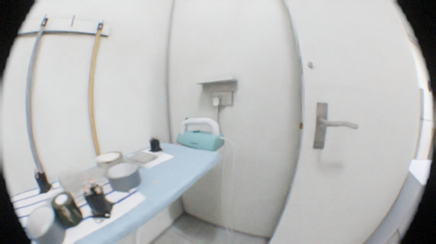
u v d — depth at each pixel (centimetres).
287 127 57.0
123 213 15.5
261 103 61.2
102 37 36.7
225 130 72.7
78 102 33.6
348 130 25.6
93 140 38.7
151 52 69.8
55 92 21.1
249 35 56.5
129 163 29.1
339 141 27.7
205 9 63.7
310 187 33.8
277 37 50.2
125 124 59.8
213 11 61.7
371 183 19.2
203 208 93.7
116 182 20.8
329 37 22.8
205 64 71.4
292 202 37.3
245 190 73.0
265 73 57.4
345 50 21.0
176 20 75.5
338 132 27.6
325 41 24.1
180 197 103.8
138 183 25.6
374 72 15.9
